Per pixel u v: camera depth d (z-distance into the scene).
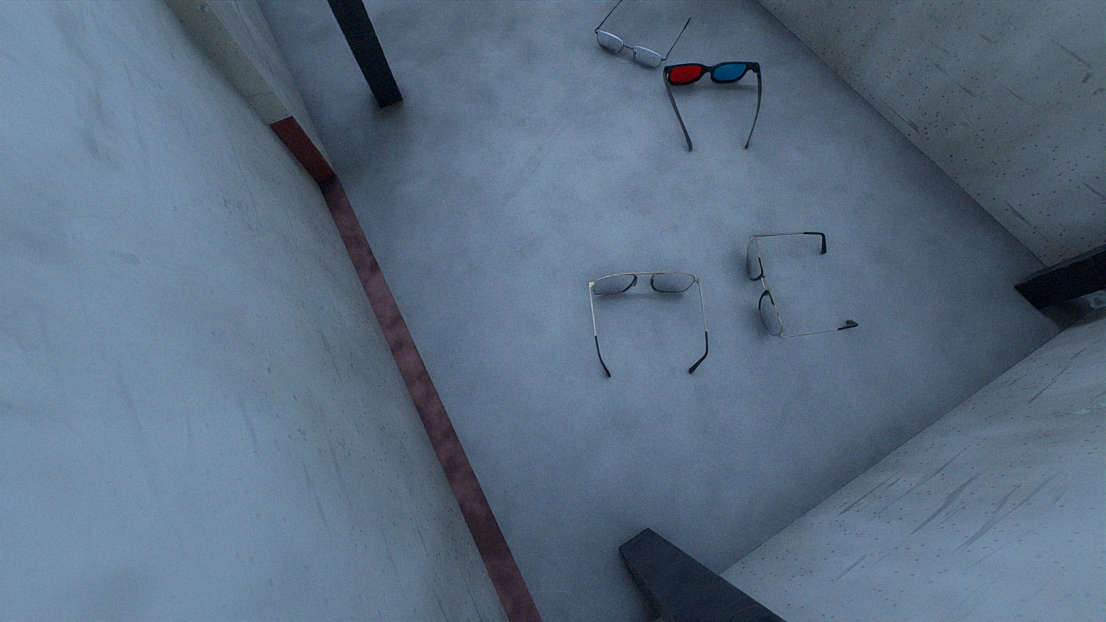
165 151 0.236
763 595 0.347
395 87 0.626
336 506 0.220
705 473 0.459
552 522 0.443
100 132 0.189
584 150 0.615
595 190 0.591
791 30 0.697
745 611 0.201
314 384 0.267
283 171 0.453
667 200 0.584
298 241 0.381
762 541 0.436
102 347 0.135
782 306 0.528
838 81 0.660
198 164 0.267
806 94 0.651
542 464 0.463
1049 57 0.458
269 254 0.303
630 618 0.413
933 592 0.251
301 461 0.210
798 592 0.324
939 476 0.365
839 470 0.460
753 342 0.511
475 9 0.723
